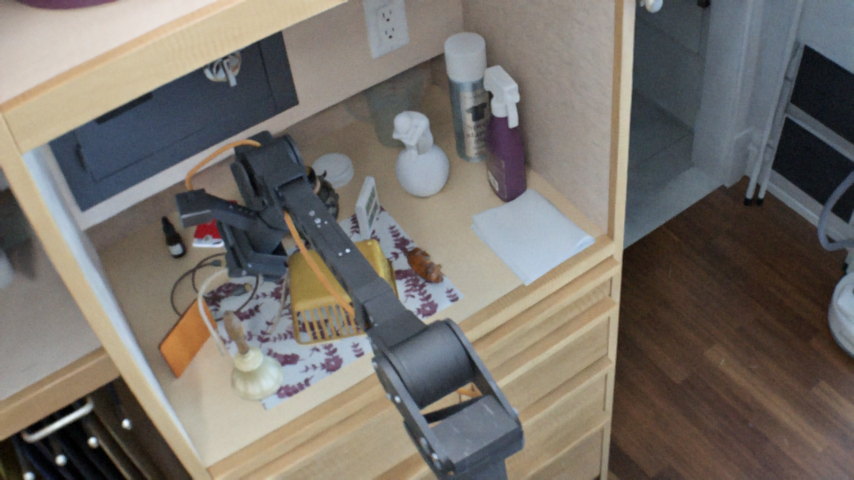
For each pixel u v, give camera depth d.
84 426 1.052
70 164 1.164
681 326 2.426
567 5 1.255
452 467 0.756
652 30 2.963
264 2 0.808
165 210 1.488
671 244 2.652
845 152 2.379
